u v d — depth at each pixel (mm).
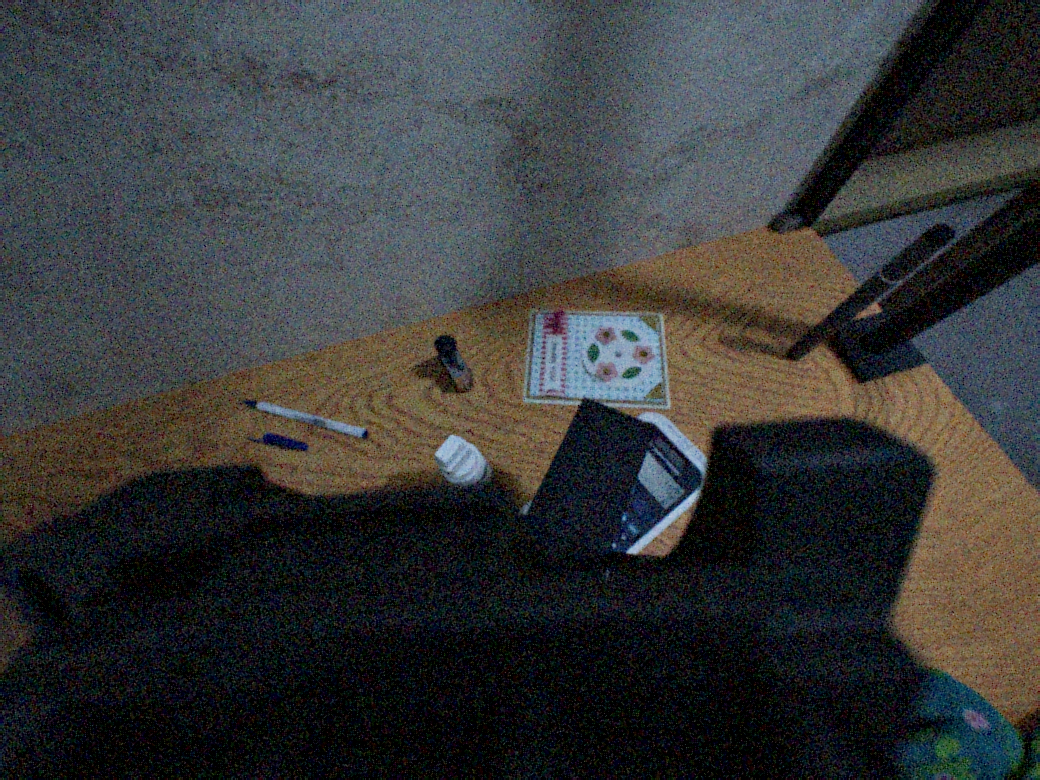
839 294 392
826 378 356
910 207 543
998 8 363
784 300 394
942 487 310
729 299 399
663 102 274
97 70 182
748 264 416
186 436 377
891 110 314
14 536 347
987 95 483
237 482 52
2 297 265
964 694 240
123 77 186
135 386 381
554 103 254
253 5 177
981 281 262
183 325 331
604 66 242
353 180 261
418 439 359
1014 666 261
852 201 527
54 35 169
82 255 255
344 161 249
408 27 199
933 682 248
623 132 286
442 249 336
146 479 54
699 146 316
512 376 380
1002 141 554
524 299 418
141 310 306
